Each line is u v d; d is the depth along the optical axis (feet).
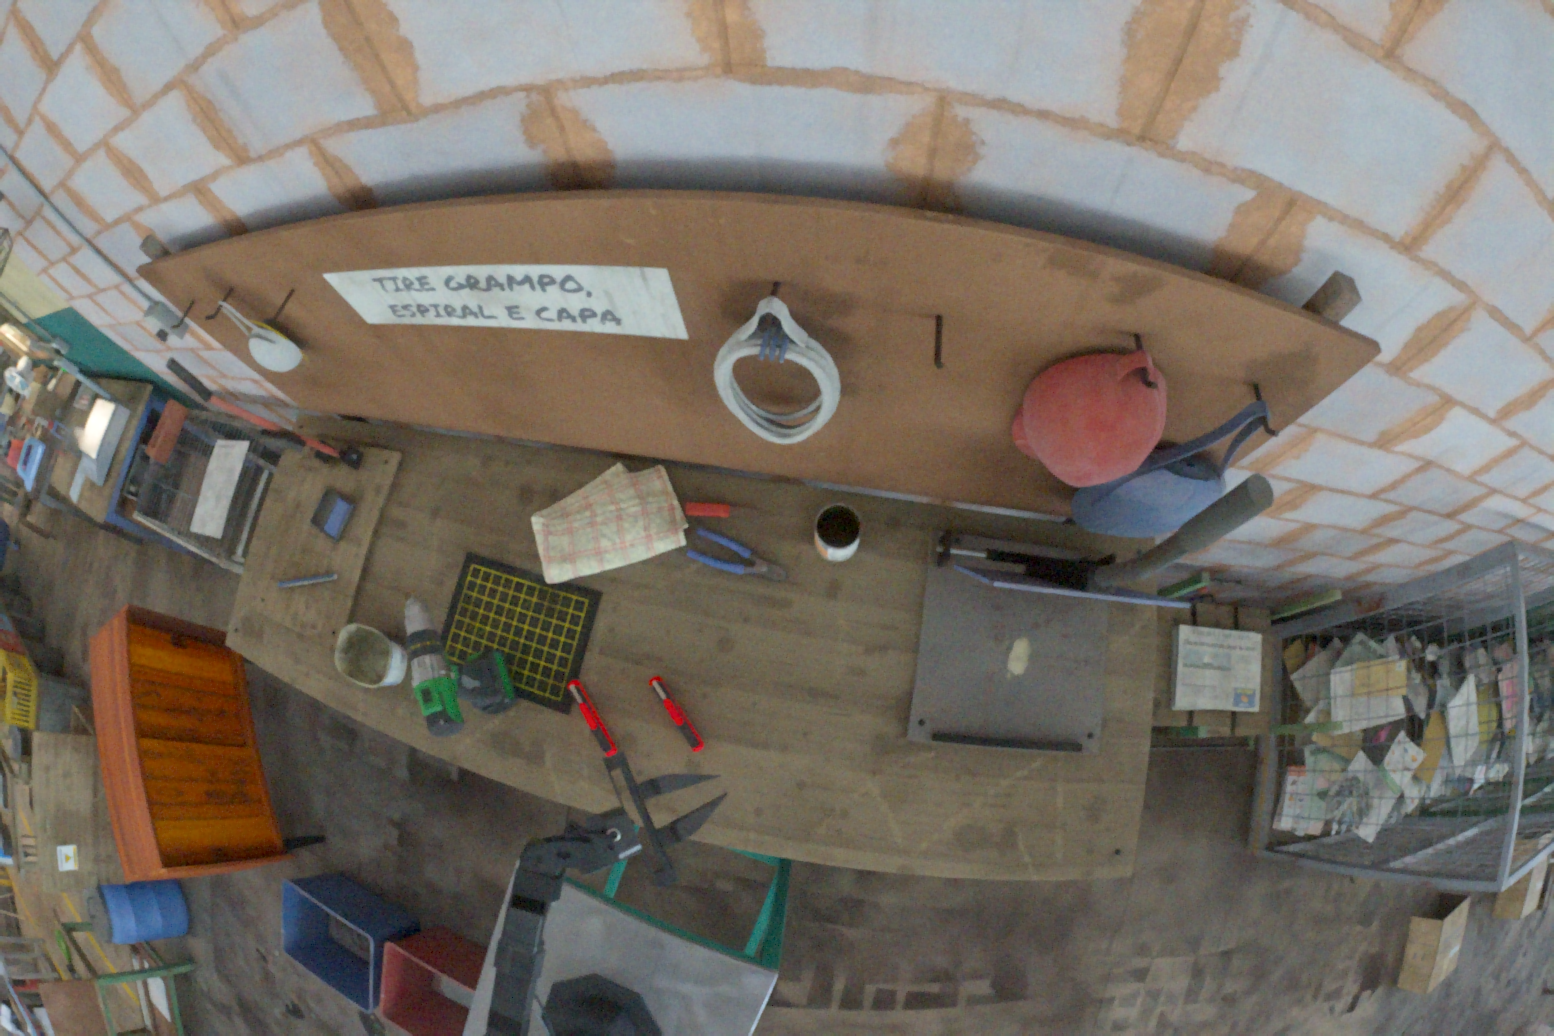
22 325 3.268
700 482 3.372
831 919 4.672
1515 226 0.643
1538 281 0.697
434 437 3.602
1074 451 1.772
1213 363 1.598
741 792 2.741
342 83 1.271
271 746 5.352
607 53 1.252
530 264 1.820
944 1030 4.088
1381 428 1.855
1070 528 3.146
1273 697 4.638
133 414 4.347
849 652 2.980
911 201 1.616
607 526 3.191
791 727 2.854
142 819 2.541
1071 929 4.391
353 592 3.181
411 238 1.718
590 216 1.572
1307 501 2.718
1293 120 0.915
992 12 0.993
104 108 0.971
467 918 4.678
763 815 2.692
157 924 3.408
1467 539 2.468
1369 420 1.845
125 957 3.350
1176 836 4.616
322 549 3.303
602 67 1.296
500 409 3.077
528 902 1.501
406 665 3.022
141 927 3.060
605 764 1.767
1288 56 0.769
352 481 3.480
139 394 4.458
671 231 1.600
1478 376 1.246
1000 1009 4.122
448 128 1.503
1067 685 2.805
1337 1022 2.932
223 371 3.871
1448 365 1.310
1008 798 2.638
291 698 5.602
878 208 1.426
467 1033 2.125
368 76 1.263
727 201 1.463
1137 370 1.623
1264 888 4.159
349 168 1.652
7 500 6.287
